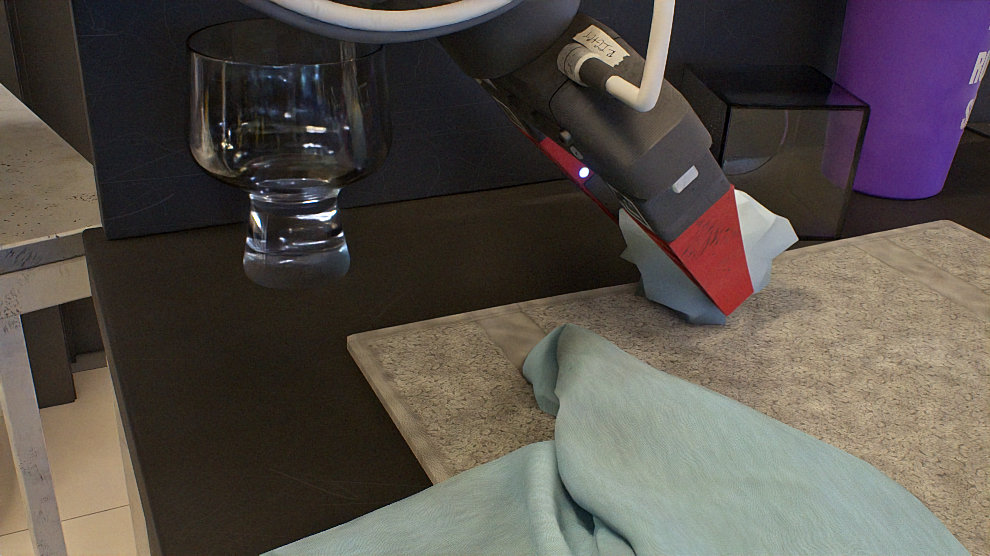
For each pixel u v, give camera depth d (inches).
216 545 11.85
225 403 14.47
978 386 15.74
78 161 24.51
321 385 15.03
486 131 21.70
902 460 13.86
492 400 14.63
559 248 19.87
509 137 22.03
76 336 79.57
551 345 15.32
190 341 15.95
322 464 13.33
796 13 24.14
